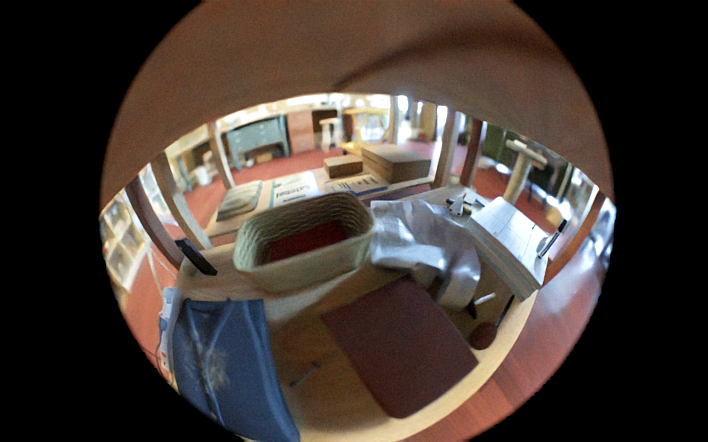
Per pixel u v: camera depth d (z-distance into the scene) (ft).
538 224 2.266
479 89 0.299
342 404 0.277
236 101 0.412
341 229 1.128
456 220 1.463
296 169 5.415
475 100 0.479
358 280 0.986
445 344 0.462
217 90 0.205
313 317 0.750
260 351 0.425
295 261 0.686
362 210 1.091
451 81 0.332
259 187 2.457
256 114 5.307
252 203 2.038
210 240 1.593
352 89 0.744
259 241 1.057
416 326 0.587
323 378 0.419
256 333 0.515
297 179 2.796
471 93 0.389
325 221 1.326
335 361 0.519
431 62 0.226
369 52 0.222
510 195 1.863
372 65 0.389
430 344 0.485
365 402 0.290
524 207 3.032
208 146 5.758
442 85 0.418
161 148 0.298
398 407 0.206
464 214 1.542
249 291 0.832
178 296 0.489
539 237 0.735
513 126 0.698
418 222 1.393
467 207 1.527
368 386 0.339
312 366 0.452
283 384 0.335
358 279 0.992
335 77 0.446
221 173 2.347
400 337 0.547
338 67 0.328
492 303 0.649
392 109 3.190
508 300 0.605
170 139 0.304
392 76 0.425
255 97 0.479
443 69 0.250
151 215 0.463
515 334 0.348
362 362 0.448
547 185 2.929
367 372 0.400
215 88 0.186
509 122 0.628
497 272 0.831
